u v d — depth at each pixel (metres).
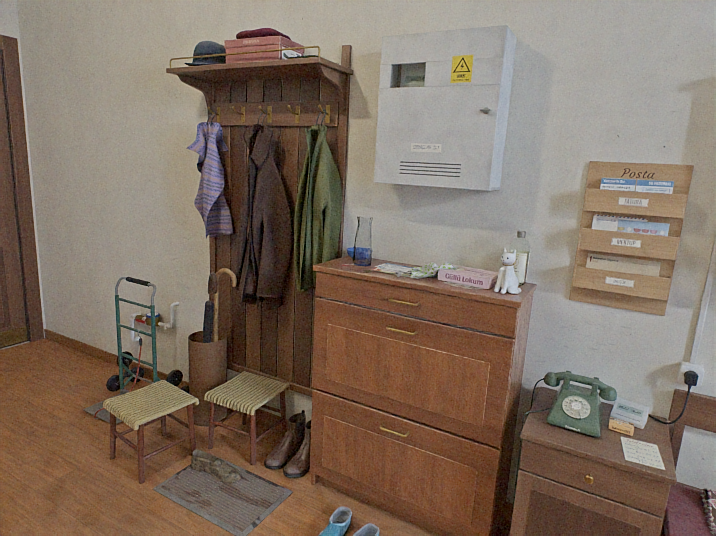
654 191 1.565
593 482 1.450
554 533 1.532
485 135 1.671
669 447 1.490
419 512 1.888
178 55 2.560
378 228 2.125
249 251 2.332
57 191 3.325
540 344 1.854
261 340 2.580
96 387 2.969
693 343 1.595
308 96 2.184
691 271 1.575
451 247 1.971
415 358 1.786
